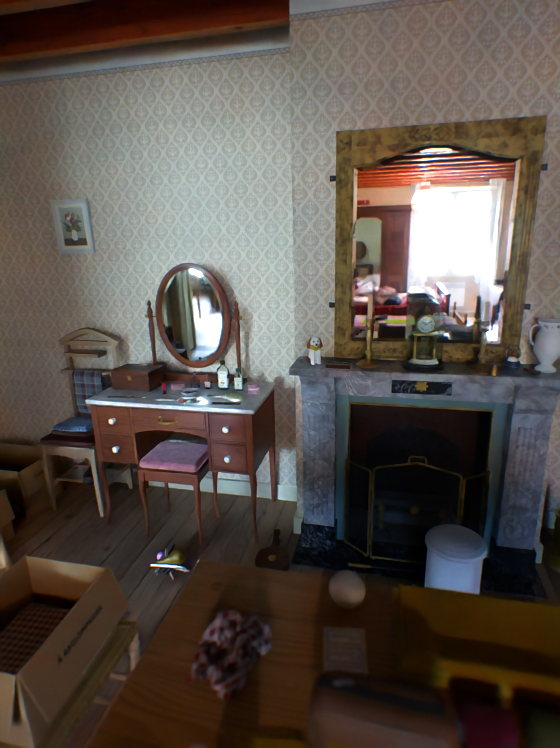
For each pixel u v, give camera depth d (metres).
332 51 1.901
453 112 1.861
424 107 1.879
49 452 2.709
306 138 2.012
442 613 0.987
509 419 2.067
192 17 2.020
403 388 2.106
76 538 2.553
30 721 1.042
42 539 2.552
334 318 2.196
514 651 0.893
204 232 2.555
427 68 1.841
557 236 1.895
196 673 0.886
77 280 2.816
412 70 1.854
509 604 1.005
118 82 2.443
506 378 1.865
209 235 2.553
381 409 2.576
